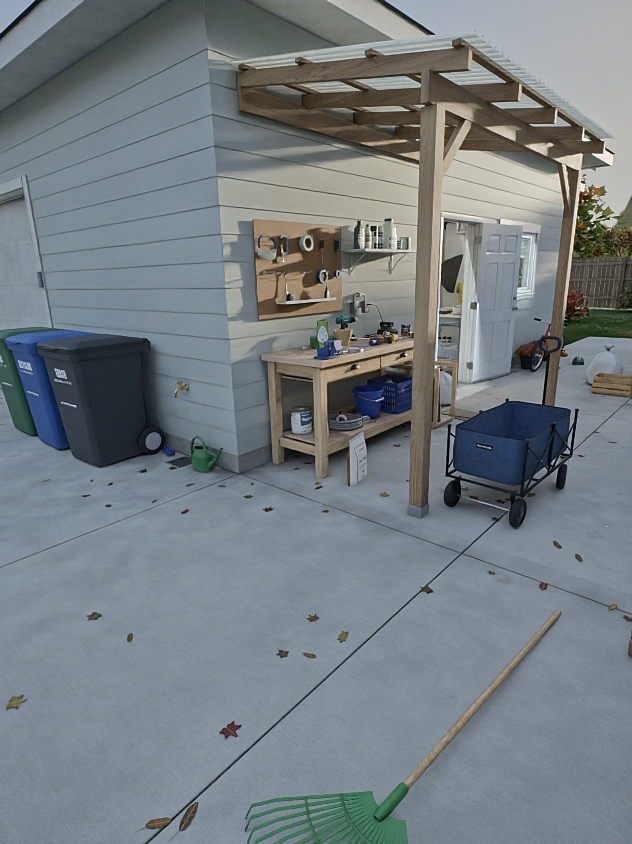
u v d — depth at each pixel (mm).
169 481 3782
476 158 5855
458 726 1613
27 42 3681
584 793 1454
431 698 1793
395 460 4078
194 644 2089
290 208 3811
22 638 2153
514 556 2666
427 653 2005
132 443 4245
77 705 1805
